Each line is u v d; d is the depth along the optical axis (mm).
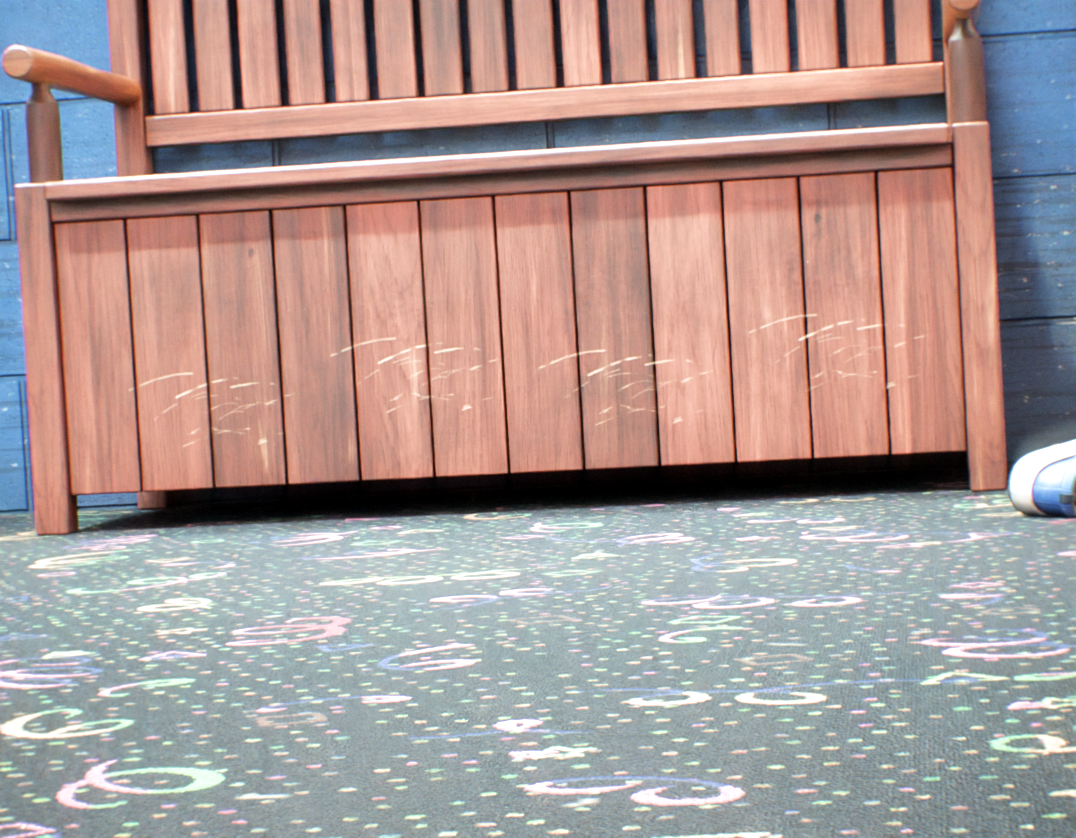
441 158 3590
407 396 3652
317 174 3612
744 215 3583
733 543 2940
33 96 3745
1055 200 4068
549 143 4162
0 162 4276
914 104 4089
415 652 2087
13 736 1746
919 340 3561
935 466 4109
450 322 3640
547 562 2832
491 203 3626
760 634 2078
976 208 3532
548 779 1461
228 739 1678
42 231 3695
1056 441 4084
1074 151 4061
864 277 3567
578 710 1719
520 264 3625
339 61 4134
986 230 3531
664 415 3609
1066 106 4060
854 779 1407
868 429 3575
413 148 4190
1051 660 1831
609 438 3619
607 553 2903
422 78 4183
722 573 2598
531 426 3633
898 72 4021
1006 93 4070
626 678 1862
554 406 3627
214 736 1695
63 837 1367
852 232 3566
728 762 1484
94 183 3651
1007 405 4091
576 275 3615
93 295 3702
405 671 1971
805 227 3574
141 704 1869
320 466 3672
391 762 1550
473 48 4105
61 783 1541
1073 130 4060
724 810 1339
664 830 1295
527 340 3628
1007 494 3462
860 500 3504
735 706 1698
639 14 4071
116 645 2258
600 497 3869
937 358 3559
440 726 1683
